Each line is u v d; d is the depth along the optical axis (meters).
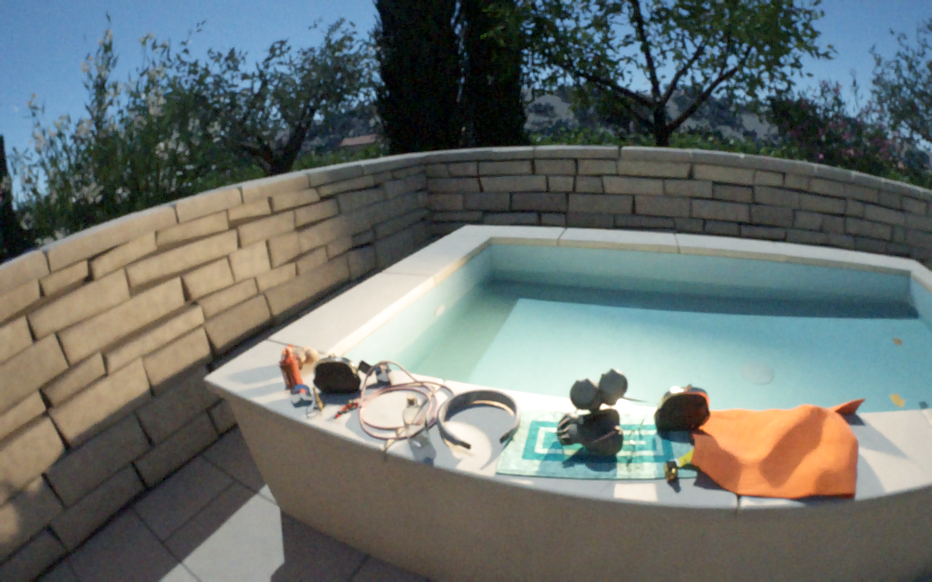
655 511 0.479
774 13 2.243
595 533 0.576
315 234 1.923
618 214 2.470
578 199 2.538
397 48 4.995
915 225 1.407
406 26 4.806
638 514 0.492
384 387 0.839
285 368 0.841
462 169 2.784
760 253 1.536
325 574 0.855
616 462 0.570
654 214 2.359
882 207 1.554
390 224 2.520
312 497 0.917
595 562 0.603
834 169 1.680
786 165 1.845
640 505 0.487
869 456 0.382
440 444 0.666
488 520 0.663
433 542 0.766
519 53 6.043
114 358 0.980
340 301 1.360
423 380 0.847
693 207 2.235
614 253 1.853
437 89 5.340
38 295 0.707
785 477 0.429
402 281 1.510
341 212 2.106
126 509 0.940
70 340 0.821
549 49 5.397
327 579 0.839
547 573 0.665
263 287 1.640
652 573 0.562
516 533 0.649
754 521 0.444
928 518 0.242
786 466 0.444
